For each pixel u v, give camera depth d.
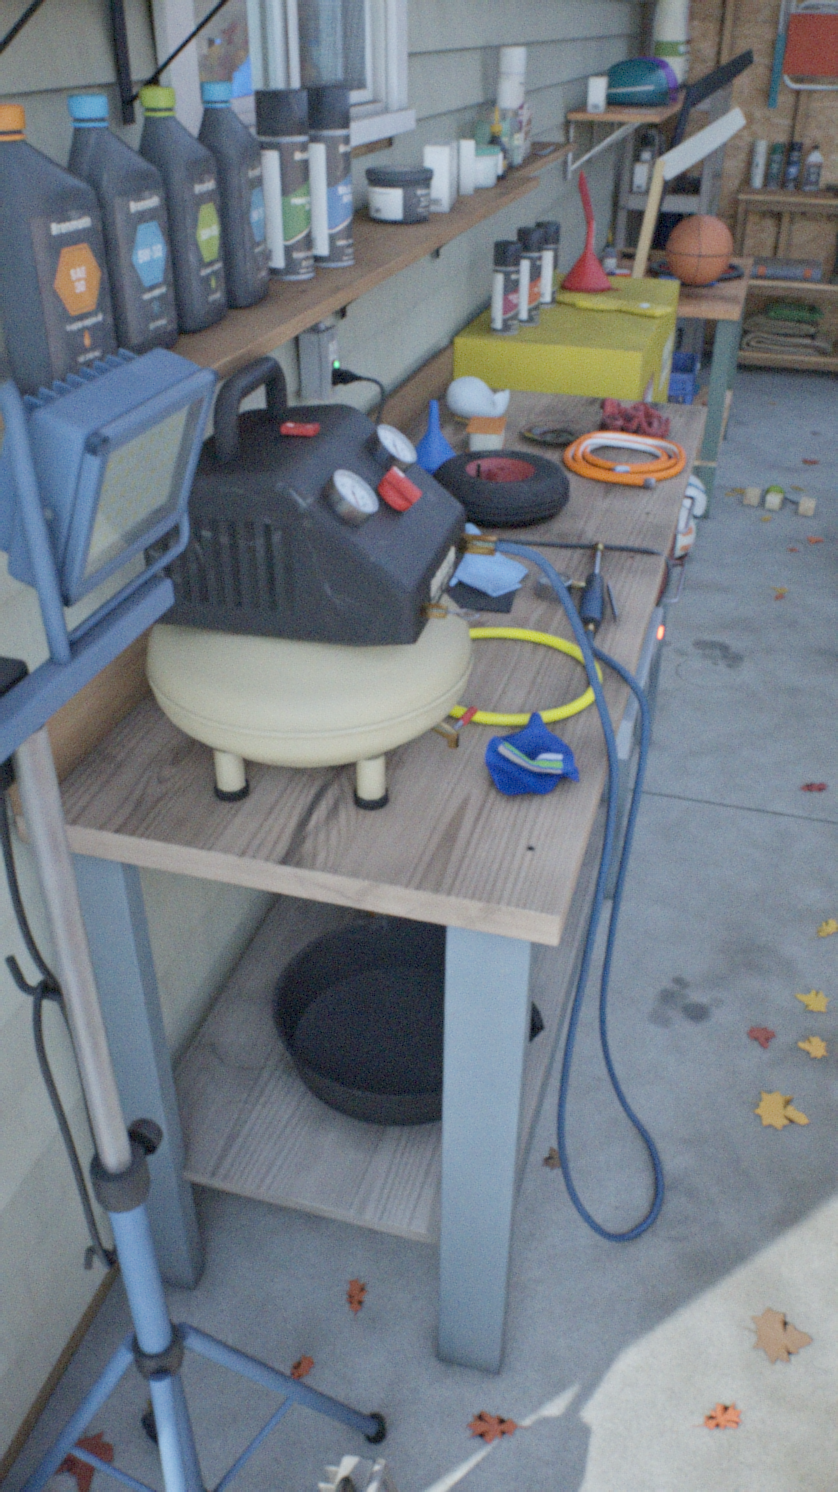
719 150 5.315
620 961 2.339
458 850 1.228
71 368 1.032
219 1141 1.651
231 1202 1.862
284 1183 1.593
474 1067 1.310
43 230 0.963
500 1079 1.308
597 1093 2.054
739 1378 1.620
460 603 1.723
